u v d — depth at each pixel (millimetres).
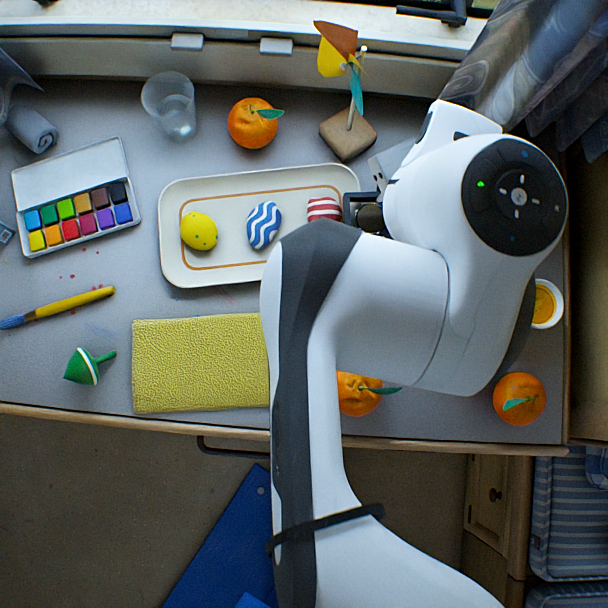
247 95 804
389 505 1468
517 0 524
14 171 768
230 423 719
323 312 344
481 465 1392
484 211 323
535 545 1048
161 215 751
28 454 1462
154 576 1415
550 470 1054
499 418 730
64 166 775
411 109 808
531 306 382
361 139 766
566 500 1033
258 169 783
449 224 338
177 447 1480
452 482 1483
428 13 650
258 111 722
